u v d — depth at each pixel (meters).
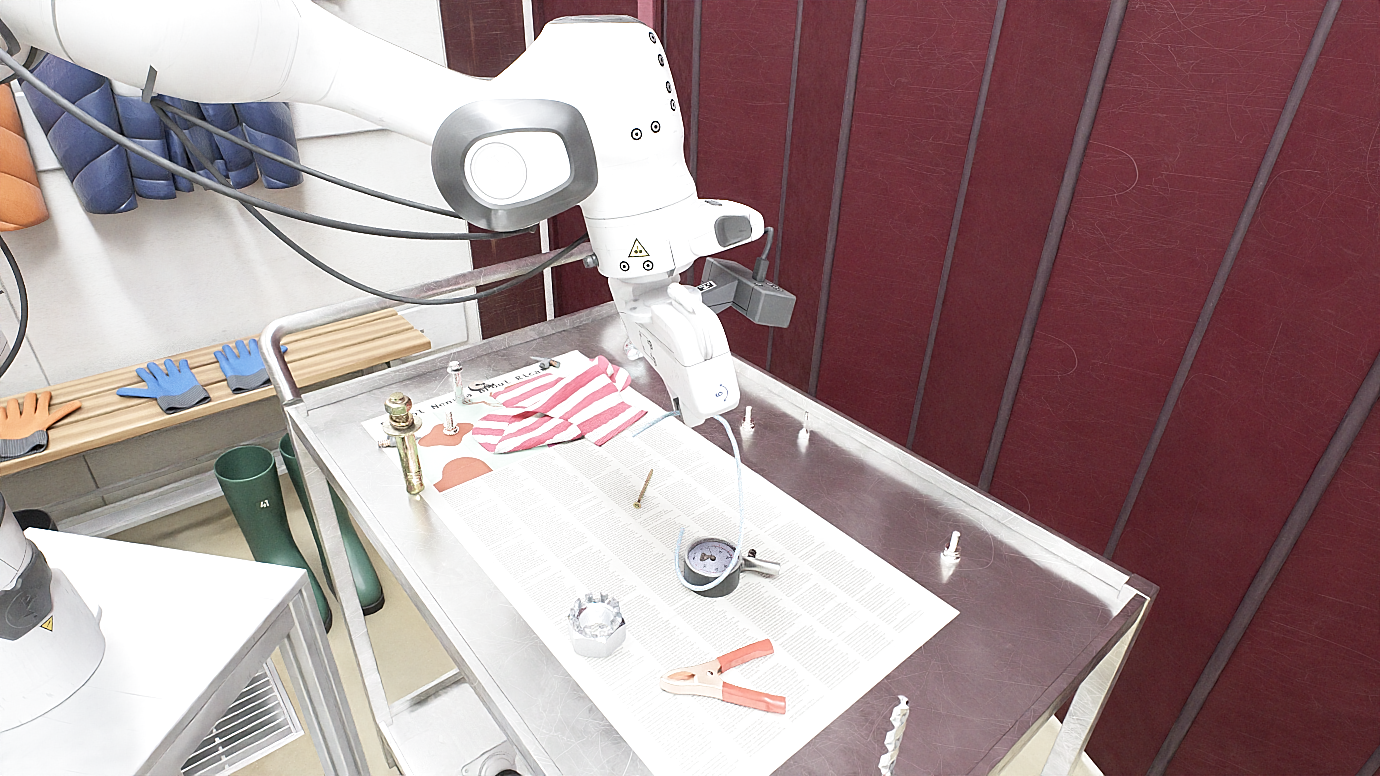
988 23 1.253
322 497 1.030
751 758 0.581
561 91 0.507
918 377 1.594
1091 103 1.090
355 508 0.796
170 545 1.979
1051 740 1.559
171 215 1.864
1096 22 1.068
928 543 0.795
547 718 0.607
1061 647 0.682
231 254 1.984
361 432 0.942
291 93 0.555
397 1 1.995
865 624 0.698
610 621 0.652
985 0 1.241
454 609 0.701
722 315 1.955
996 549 0.790
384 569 1.925
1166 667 1.305
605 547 0.777
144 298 1.898
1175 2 1.002
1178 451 1.225
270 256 2.047
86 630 0.801
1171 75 1.038
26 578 0.721
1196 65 1.021
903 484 0.880
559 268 2.630
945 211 1.419
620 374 1.077
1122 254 1.164
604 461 0.903
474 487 0.855
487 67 2.214
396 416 0.793
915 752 0.590
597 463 0.899
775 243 1.794
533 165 0.508
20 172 1.555
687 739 0.594
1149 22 1.024
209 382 1.843
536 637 0.676
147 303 1.906
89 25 0.445
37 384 1.827
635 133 0.518
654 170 0.536
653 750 0.585
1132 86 1.064
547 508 0.827
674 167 0.547
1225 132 1.038
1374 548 1.030
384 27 2.000
